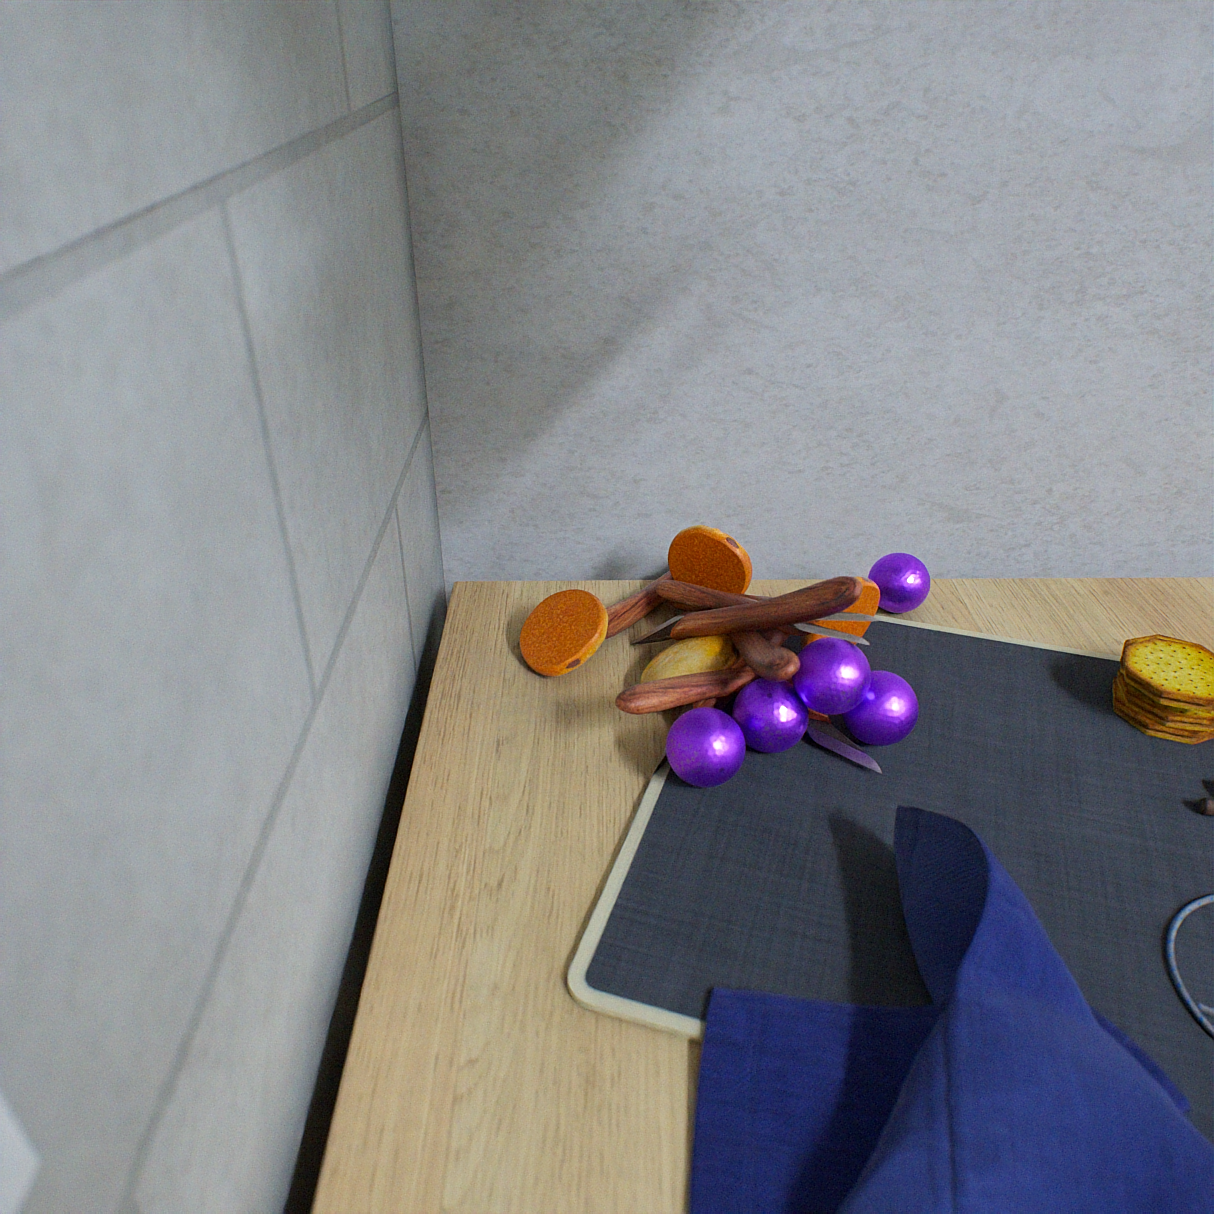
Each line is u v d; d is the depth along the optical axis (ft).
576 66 1.974
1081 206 2.135
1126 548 2.584
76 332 0.726
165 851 0.874
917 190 2.110
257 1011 1.113
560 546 2.545
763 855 1.611
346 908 1.524
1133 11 1.945
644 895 1.537
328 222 1.441
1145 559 2.603
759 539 2.547
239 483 1.065
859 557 2.581
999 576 2.621
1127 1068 1.193
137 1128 0.817
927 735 1.879
